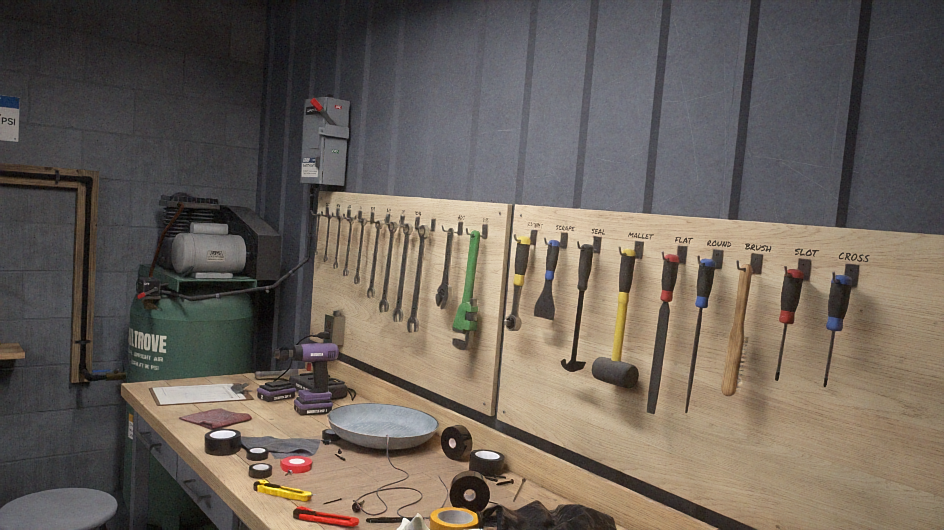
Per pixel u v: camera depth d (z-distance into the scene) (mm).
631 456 1725
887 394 1283
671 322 1641
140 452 2623
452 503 1736
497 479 1975
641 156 1760
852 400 1330
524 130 2075
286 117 3310
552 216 1939
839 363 1349
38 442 3129
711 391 1559
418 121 2505
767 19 1509
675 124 1685
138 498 2637
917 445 1244
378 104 2711
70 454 3213
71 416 3199
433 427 2267
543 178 2023
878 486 1293
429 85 2428
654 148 1724
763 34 1516
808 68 1441
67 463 3210
